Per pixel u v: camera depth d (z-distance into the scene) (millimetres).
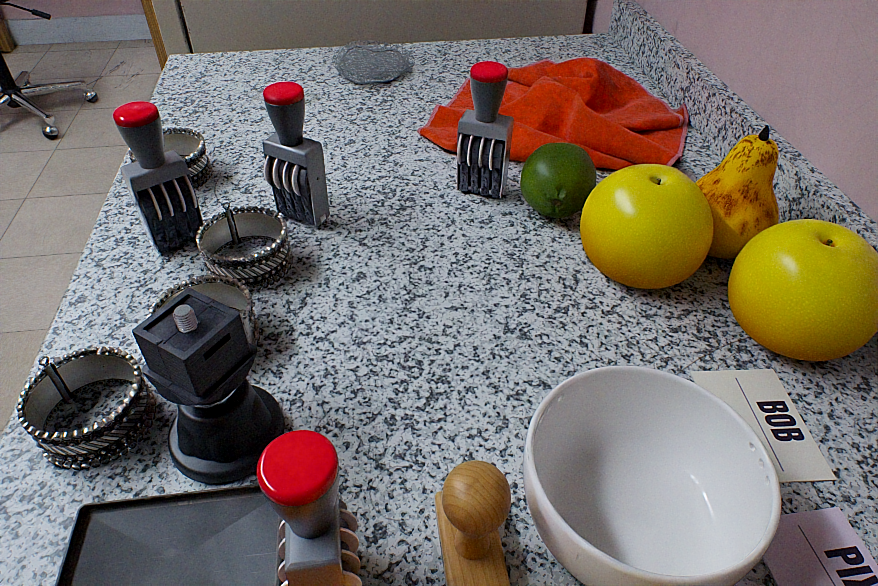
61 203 1982
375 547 330
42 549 329
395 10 904
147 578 315
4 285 1699
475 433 382
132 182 458
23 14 2857
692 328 448
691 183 443
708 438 345
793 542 331
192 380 307
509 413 393
